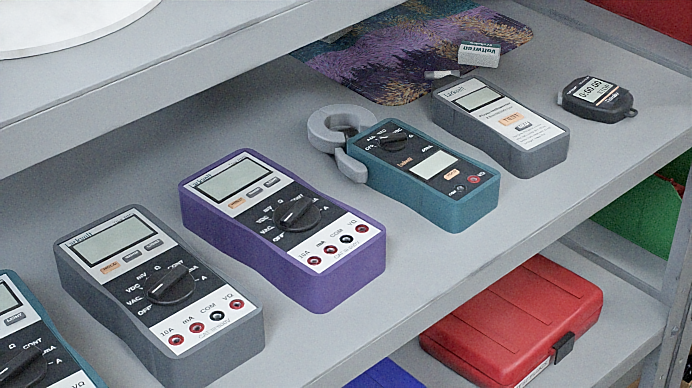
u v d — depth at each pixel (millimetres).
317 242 865
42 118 520
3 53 549
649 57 1202
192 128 1078
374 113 1098
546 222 948
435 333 1221
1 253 921
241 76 1162
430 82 1144
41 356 757
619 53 1195
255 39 596
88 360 815
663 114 1091
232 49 587
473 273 896
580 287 1268
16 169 524
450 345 1210
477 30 1238
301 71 1169
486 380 1188
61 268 863
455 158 972
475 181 944
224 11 595
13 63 550
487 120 1028
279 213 889
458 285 888
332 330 839
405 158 974
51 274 897
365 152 981
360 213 893
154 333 781
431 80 1147
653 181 1346
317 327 842
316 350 822
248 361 813
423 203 947
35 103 517
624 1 1253
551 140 997
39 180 1008
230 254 911
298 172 1014
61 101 524
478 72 1164
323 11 624
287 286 864
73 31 562
